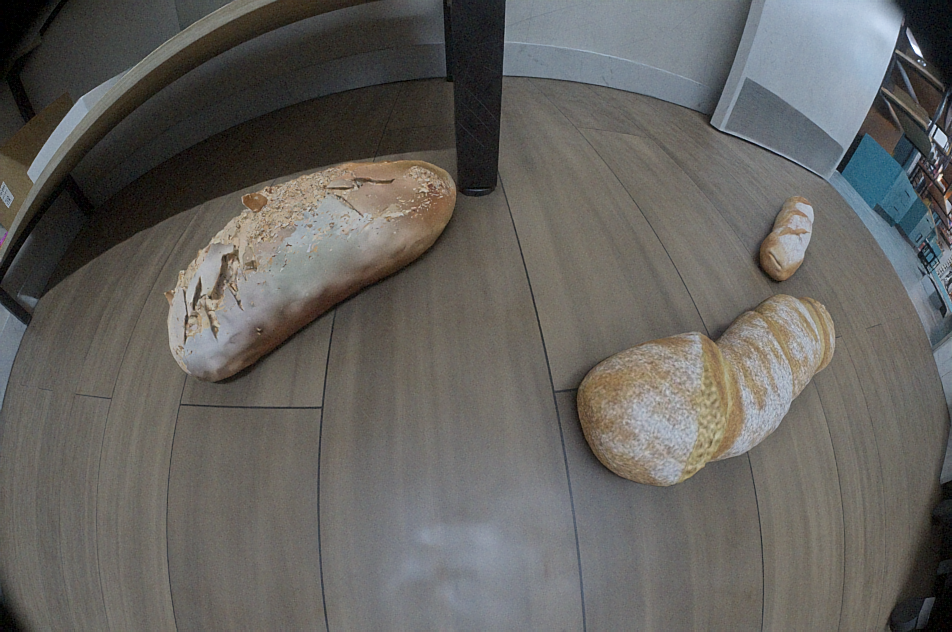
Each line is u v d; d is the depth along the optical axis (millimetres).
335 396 196
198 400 190
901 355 186
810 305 179
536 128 407
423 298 237
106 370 198
